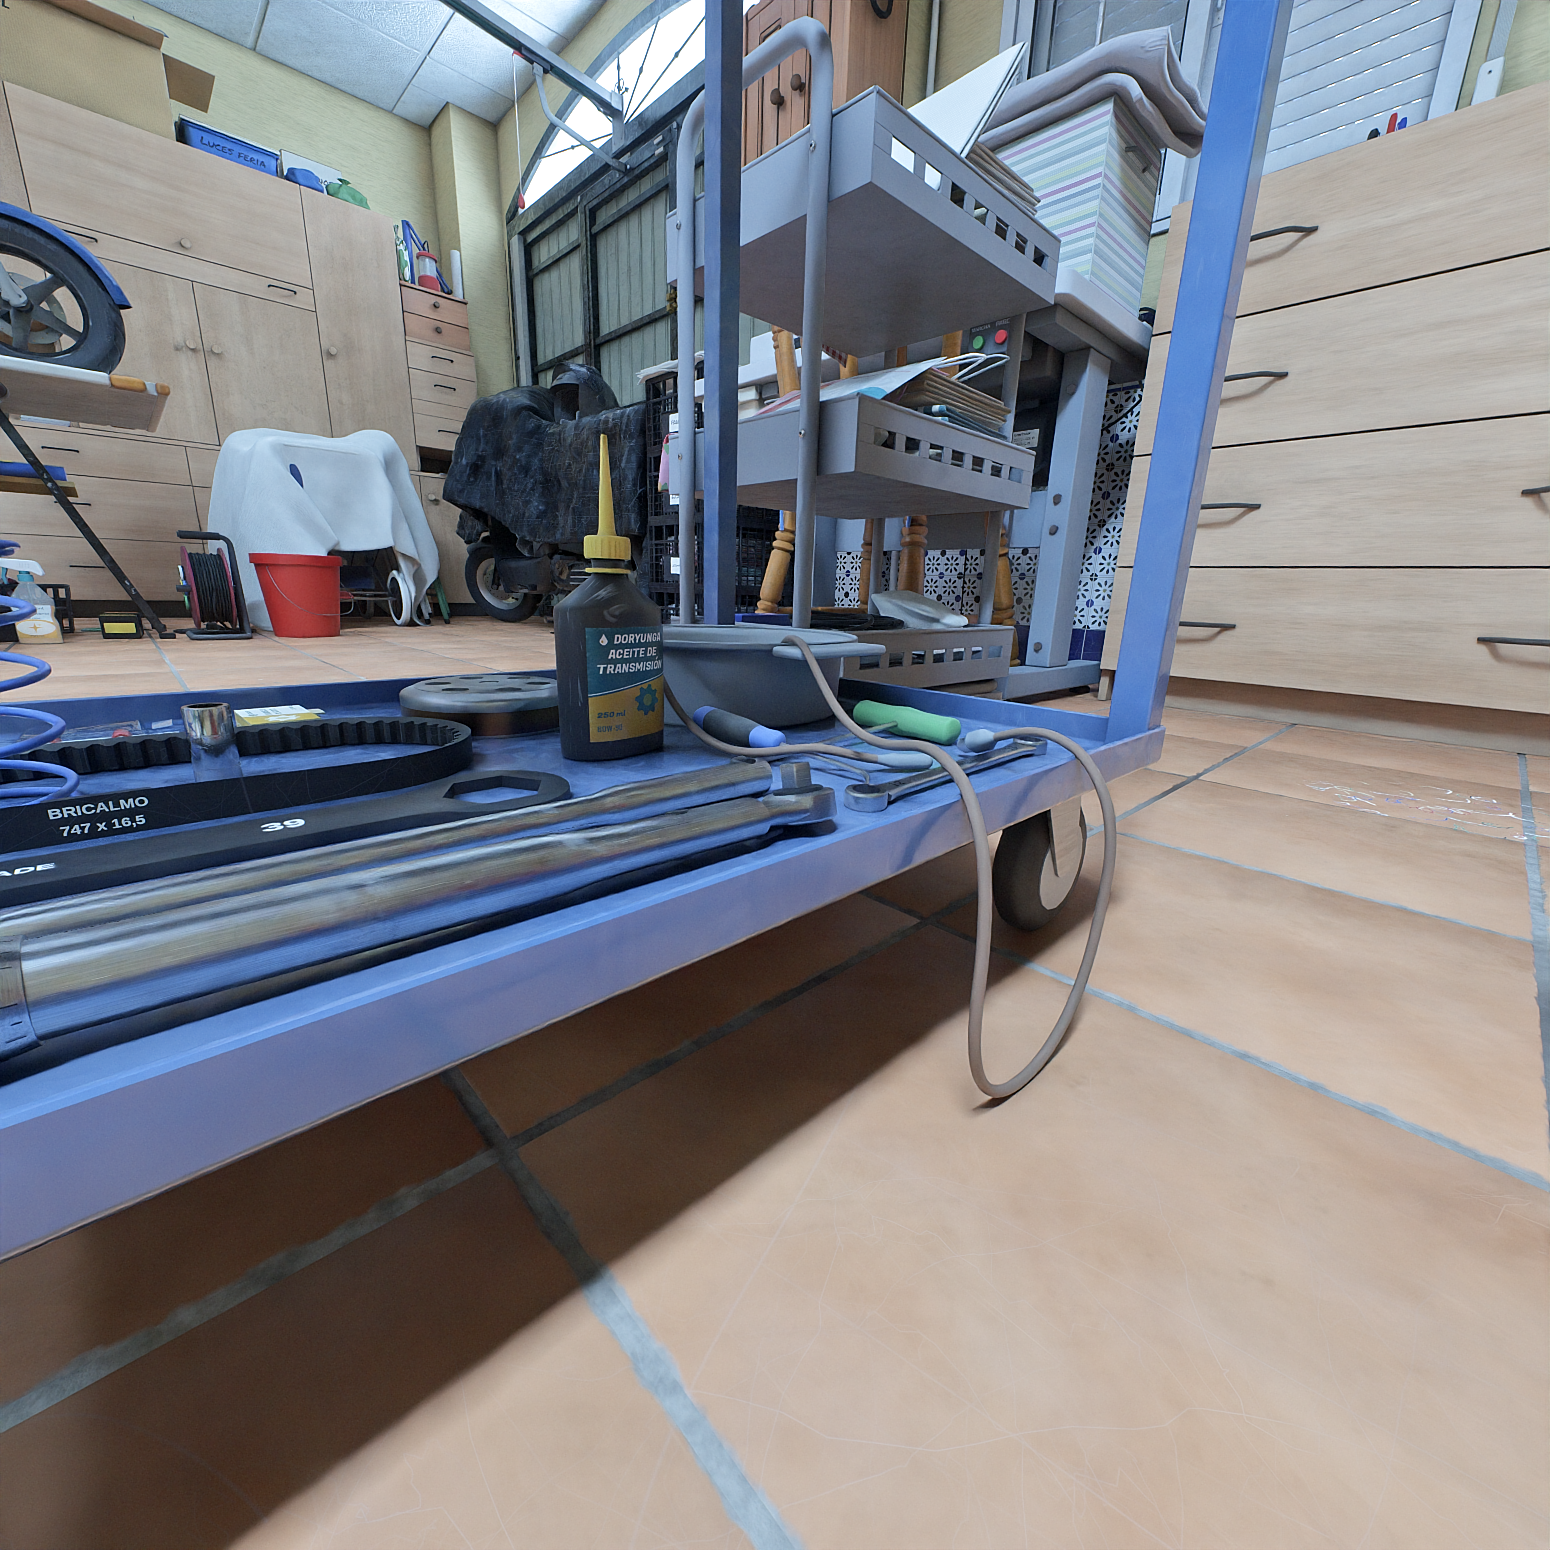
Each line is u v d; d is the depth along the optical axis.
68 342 2.808
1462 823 0.737
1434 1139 0.299
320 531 2.746
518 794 0.324
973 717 0.536
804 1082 0.319
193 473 3.151
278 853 0.246
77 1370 0.197
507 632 2.983
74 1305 0.213
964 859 0.593
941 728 0.450
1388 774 0.943
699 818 0.243
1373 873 0.591
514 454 2.734
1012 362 0.996
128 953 0.143
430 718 0.414
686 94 2.682
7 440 2.752
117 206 2.820
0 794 0.294
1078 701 1.519
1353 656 1.203
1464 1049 0.358
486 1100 0.302
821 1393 0.196
